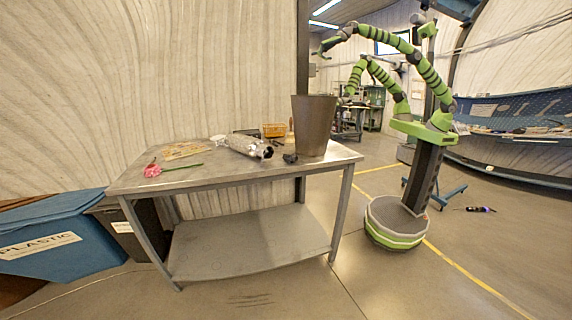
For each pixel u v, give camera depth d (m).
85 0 0.719
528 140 1.851
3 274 0.805
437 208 1.724
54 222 0.714
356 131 4.418
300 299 0.962
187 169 0.735
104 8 0.735
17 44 0.721
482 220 1.405
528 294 0.865
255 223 1.441
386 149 3.911
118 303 0.774
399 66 4.097
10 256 0.728
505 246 1.133
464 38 2.550
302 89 1.375
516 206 1.626
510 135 1.929
